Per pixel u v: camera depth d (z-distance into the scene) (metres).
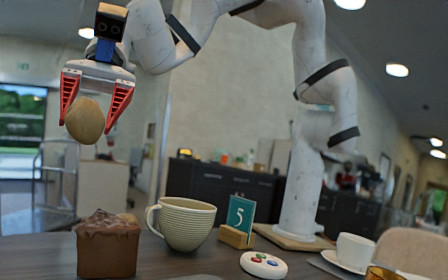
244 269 0.446
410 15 2.141
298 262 0.540
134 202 5.006
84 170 3.451
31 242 0.414
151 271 0.390
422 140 4.578
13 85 4.997
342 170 4.828
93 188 3.598
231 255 0.516
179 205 0.537
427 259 0.760
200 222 0.447
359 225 4.644
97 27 0.292
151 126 6.422
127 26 0.379
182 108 2.646
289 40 3.132
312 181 0.625
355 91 0.503
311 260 0.555
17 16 3.747
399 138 6.522
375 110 5.114
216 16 0.422
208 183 2.526
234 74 2.848
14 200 4.009
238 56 2.797
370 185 4.847
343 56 3.909
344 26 3.064
